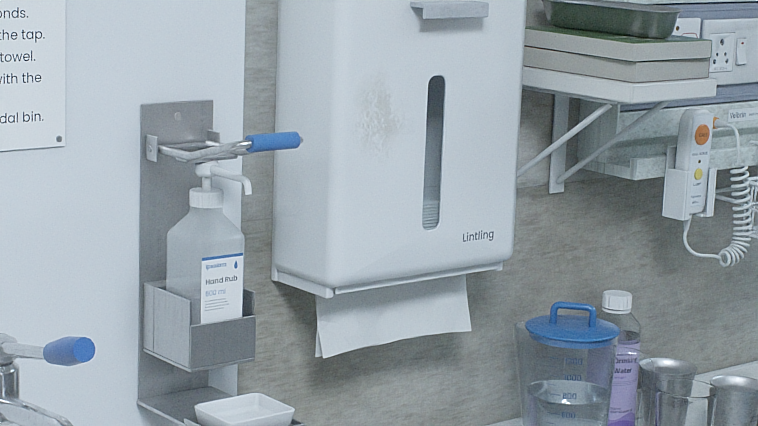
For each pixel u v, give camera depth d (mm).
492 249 1887
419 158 1792
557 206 2113
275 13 1783
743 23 2178
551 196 2103
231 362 1701
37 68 1605
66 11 1617
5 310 1633
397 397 1996
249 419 1635
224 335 1689
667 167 2076
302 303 1877
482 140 1847
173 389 1774
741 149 2170
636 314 2249
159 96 1702
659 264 2261
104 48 1651
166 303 1694
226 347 1694
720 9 2153
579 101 2105
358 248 1760
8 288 1631
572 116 2102
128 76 1674
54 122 1627
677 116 2131
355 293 1848
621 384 2124
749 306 2405
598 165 2095
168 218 1731
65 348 1434
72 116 1642
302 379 1897
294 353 1882
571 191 2125
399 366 1989
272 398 1703
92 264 1686
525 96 2043
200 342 1672
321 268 1759
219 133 1728
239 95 1765
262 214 1819
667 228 2258
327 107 1724
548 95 2068
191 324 1666
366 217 1759
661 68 1857
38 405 1676
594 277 2182
